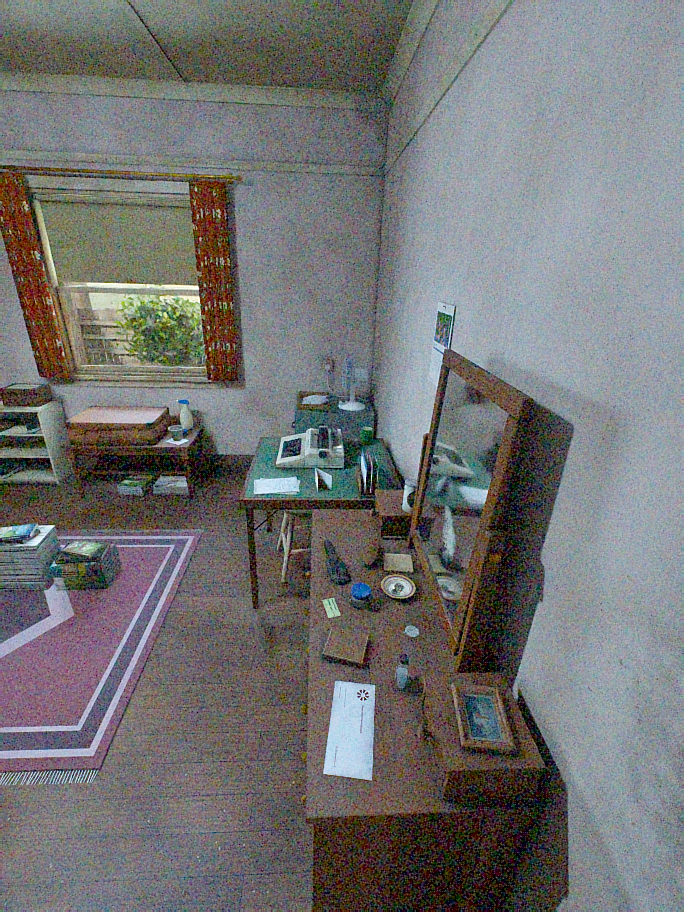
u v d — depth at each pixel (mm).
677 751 537
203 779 1504
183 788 1476
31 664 1903
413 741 903
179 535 2843
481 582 891
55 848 1315
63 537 2782
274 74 2470
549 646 831
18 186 2749
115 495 3313
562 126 802
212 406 3548
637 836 602
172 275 3152
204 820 1393
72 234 3013
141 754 1574
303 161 2865
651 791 578
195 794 1461
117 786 1476
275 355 3396
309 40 2089
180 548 2713
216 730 1664
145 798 1445
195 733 1651
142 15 1925
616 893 642
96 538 2783
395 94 2508
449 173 1489
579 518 740
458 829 840
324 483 2088
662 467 564
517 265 978
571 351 768
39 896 1215
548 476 840
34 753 1561
